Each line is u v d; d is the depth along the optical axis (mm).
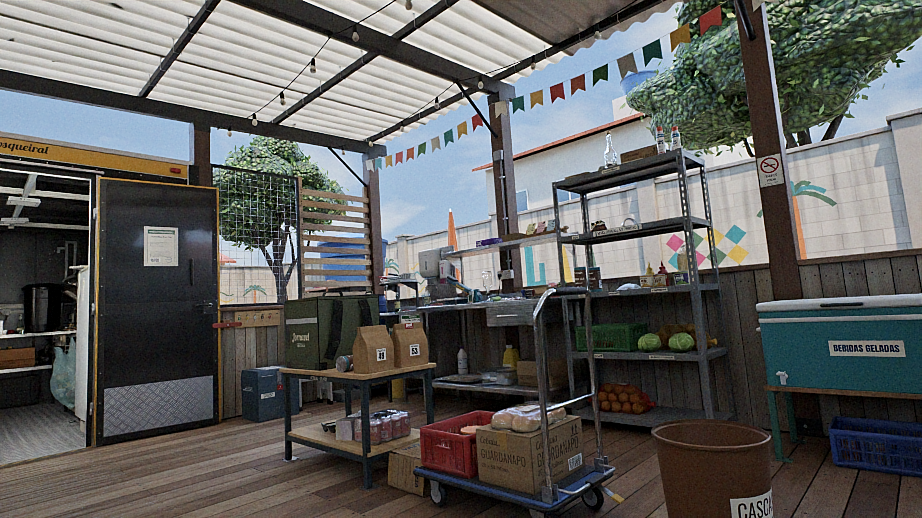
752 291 2962
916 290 2456
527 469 1763
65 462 3232
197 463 2994
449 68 4024
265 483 2538
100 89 3976
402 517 2003
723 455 1299
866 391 2158
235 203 11749
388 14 3423
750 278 2972
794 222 2889
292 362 2941
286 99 4706
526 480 1764
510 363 3920
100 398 3642
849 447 2224
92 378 3685
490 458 1882
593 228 3329
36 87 3683
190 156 4468
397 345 2615
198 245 4178
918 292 2451
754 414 2934
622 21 3693
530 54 4274
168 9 3151
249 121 4850
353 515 2056
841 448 2243
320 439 2699
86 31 3335
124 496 2488
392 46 3590
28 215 5673
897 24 6522
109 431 3651
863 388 2168
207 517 2142
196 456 3158
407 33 3579
